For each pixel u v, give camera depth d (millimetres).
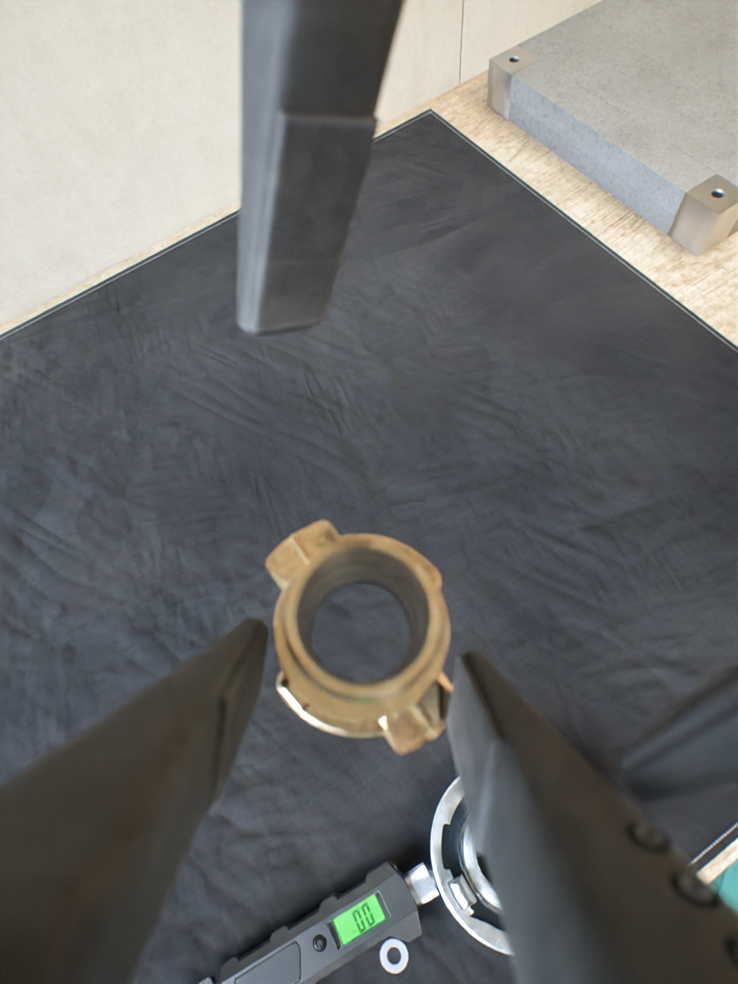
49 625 472
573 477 482
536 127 649
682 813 377
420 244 608
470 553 463
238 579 473
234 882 385
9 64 482
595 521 465
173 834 66
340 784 403
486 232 606
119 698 442
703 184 538
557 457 491
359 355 556
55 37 485
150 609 470
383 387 538
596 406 508
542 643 430
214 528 494
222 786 89
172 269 628
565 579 448
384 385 539
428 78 700
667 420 496
